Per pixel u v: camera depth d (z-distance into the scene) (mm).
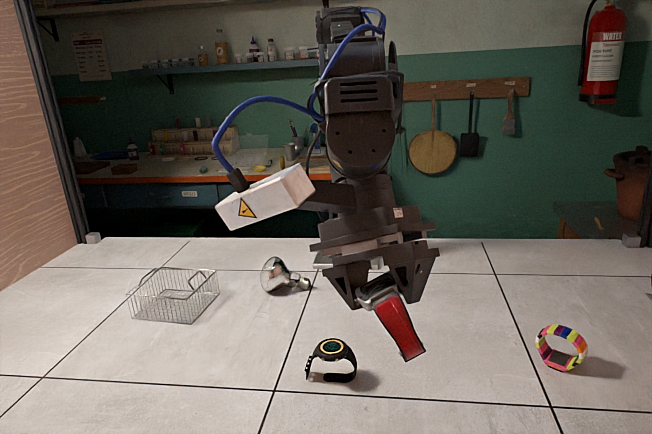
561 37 2108
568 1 2054
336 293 984
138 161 2349
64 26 2403
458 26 2150
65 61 2468
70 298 1032
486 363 743
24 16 1130
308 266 1116
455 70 2218
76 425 666
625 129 2206
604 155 2260
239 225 372
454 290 967
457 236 2510
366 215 408
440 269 1061
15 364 813
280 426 642
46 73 1193
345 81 368
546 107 2220
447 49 2191
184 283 1069
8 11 1108
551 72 2164
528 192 2374
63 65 2478
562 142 2266
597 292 927
